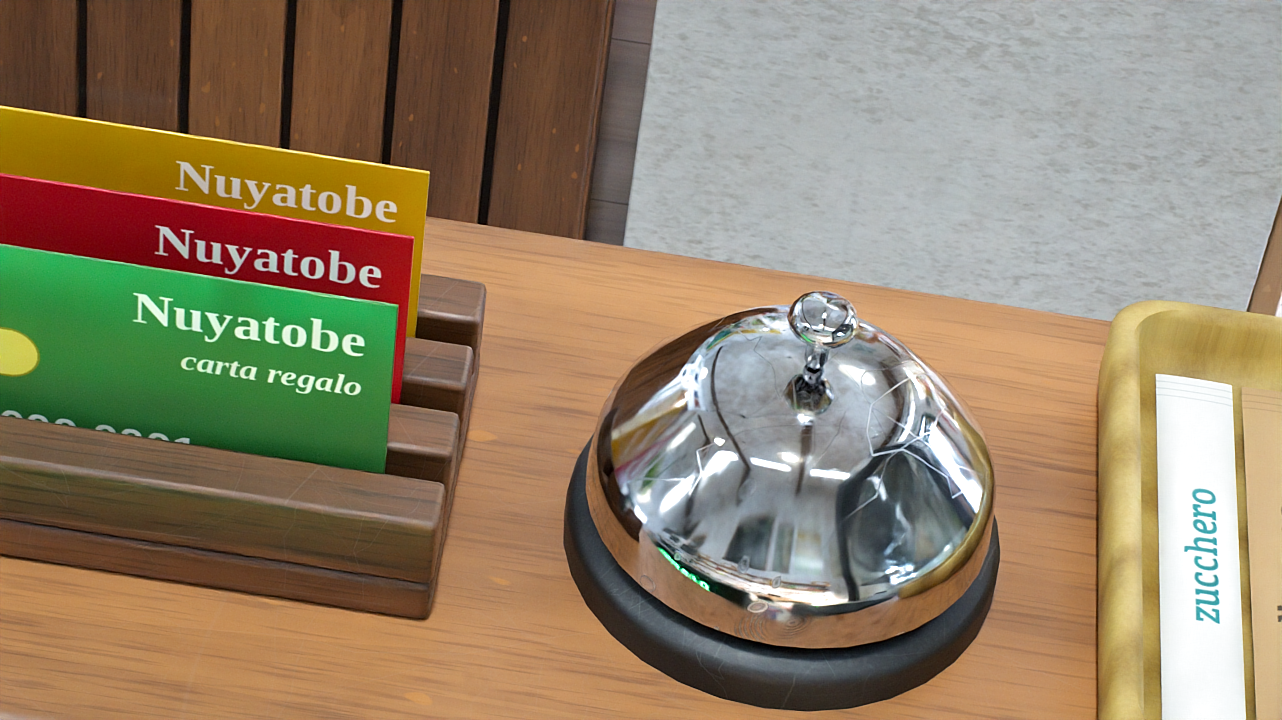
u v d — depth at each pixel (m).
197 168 0.647
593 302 0.718
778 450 0.627
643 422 0.642
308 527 0.631
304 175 0.646
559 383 0.698
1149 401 0.704
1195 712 0.637
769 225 2.058
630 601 0.643
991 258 2.057
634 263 0.729
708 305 0.721
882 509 0.628
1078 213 2.027
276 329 0.620
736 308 0.721
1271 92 1.955
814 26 1.958
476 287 0.678
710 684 0.638
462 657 0.640
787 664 0.635
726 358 0.641
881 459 0.629
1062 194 2.019
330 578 0.640
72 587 0.642
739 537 0.626
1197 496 0.677
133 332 0.625
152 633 0.636
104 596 0.641
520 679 0.638
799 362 0.639
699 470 0.630
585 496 0.661
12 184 0.630
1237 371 0.711
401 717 0.628
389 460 0.645
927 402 0.642
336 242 0.631
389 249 0.630
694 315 0.718
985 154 2.006
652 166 2.038
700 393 0.636
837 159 2.020
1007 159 2.006
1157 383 0.705
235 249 0.634
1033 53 1.954
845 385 0.636
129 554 0.641
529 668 0.640
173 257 0.637
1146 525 0.676
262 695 0.628
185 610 0.641
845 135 2.007
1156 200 2.015
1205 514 0.674
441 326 0.672
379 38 1.984
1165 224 2.026
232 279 0.614
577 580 0.656
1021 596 0.668
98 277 0.617
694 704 0.638
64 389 0.636
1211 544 0.668
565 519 0.664
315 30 1.985
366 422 0.633
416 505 0.631
